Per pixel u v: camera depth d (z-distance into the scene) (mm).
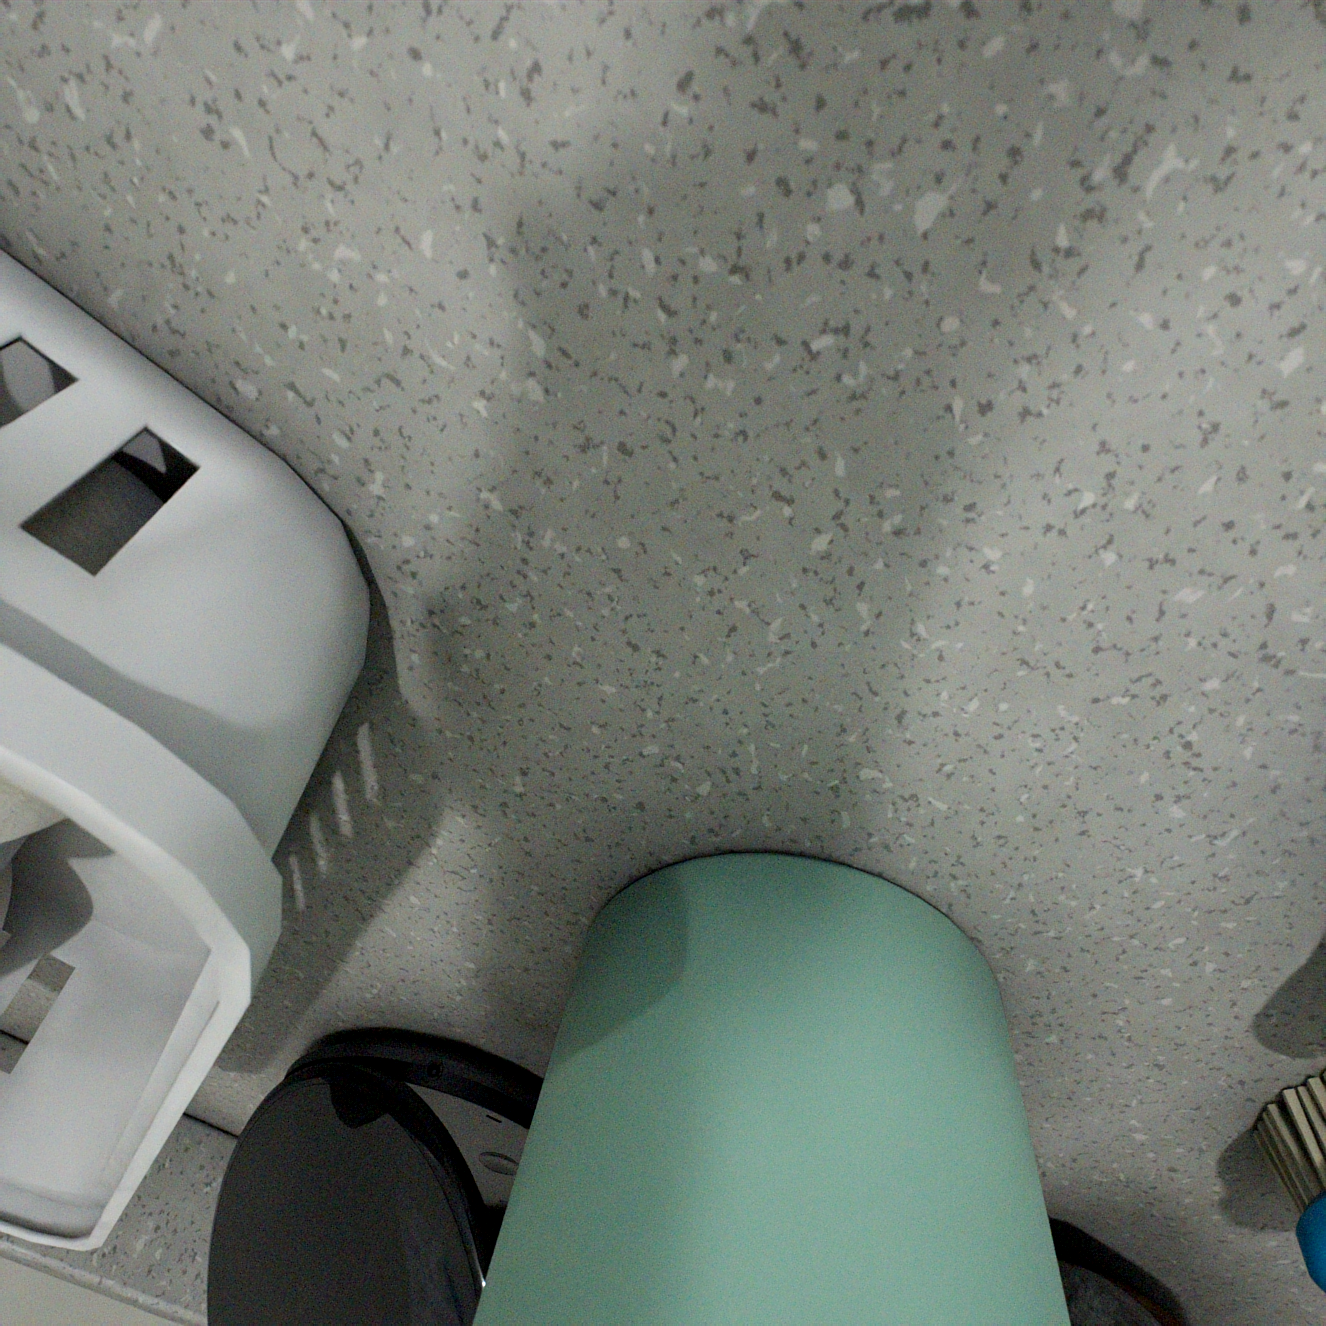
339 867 236
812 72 106
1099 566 140
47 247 139
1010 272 116
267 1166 278
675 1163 149
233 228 131
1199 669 149
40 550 112
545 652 174
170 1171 364
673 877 202
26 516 114
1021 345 121
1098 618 146
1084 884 187
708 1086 158
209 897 103
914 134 108
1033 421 128
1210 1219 271
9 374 153
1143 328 117
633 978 186
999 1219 152
